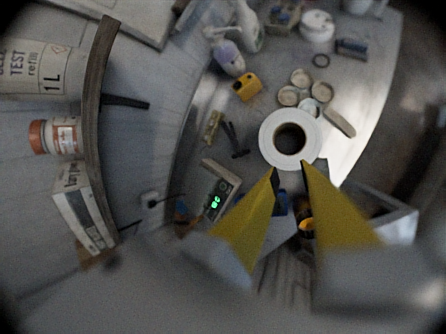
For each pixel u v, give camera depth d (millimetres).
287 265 778
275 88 285
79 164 137
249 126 359
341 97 192
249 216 50
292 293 531
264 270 682
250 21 158
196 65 273
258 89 302
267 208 71
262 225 60
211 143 438
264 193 72
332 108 210
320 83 206
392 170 469
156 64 190
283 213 315
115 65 122
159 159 404
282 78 265
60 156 113
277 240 383
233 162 418
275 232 383
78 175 120
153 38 130
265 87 299
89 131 74
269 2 158
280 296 512
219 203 395
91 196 129
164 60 196
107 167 240
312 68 208
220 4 139
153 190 463
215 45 195
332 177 257
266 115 323
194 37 195
